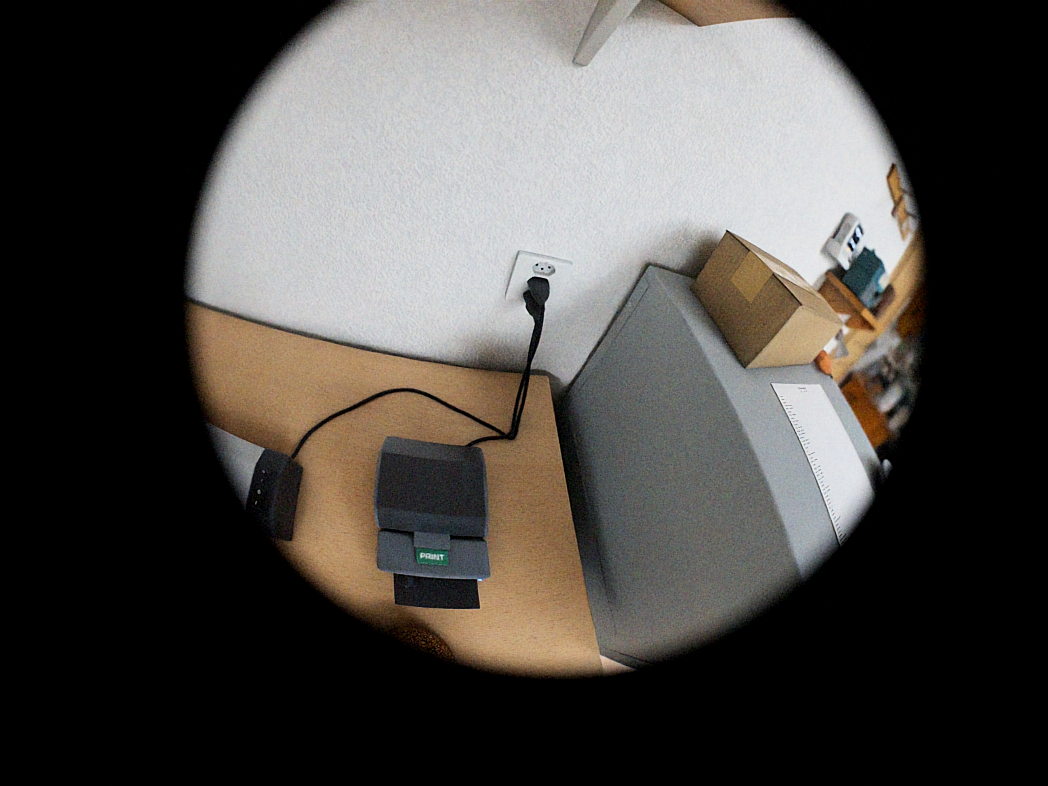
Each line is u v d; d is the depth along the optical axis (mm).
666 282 399
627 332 454
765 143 323
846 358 1078
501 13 195
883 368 1186
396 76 219
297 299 378
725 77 257
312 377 363
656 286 401
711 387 274
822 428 259
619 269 451
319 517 217
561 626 215
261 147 206
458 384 485
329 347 421
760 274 295
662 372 357
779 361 323
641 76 261
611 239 412
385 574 204
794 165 348
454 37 205
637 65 251
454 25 194
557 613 231
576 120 294
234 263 292
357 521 243
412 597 172
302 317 404
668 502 281
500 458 408
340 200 298
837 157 332
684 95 278
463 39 208
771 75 246
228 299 329
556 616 227
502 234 382
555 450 451
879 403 1167
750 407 249
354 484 281
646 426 362
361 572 191
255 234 279
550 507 367
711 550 196
